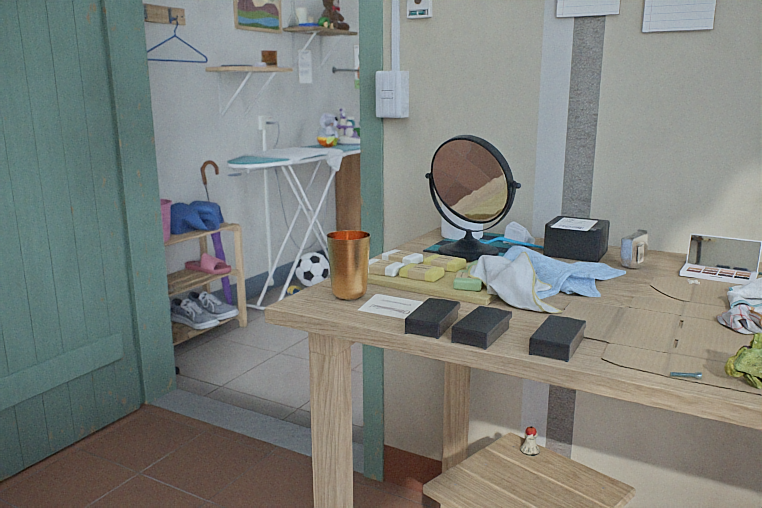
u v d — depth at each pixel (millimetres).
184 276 3159
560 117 1533
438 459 1923
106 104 2200
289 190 4019
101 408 2330
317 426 1159
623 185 1497
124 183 2324
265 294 3885
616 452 1647
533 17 1513
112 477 2065
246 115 3584
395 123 1750
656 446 1593
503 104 1593
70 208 2127
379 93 1694
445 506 1273
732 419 773
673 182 1444
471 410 1830
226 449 2223
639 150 1464
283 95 3856
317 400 1145
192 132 3251
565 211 1576
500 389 1770
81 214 2165
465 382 1719
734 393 792
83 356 2219
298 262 3959
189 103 3211
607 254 1447
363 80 1755
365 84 1755
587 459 1690
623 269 1329
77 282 2182
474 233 1568
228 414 2460
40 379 2086
